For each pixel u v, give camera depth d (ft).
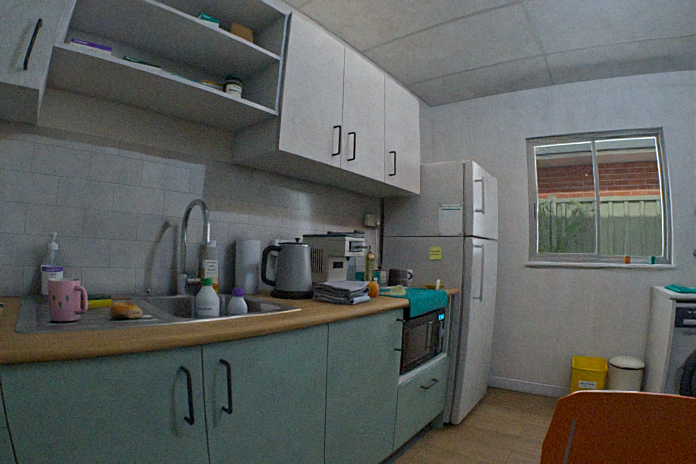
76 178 3.025
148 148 3.673
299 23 4.137
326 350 3.361
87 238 3.138
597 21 4.563
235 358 2.540
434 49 6.627
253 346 2.680
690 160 5.098
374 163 5.454
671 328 4.027
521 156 7.927
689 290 4.063
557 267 7.217
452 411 5.945
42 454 1.359
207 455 2.267
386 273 7.206
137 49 3.426
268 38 4.235
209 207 4.358
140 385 1.933
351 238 4.737
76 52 2.189
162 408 2.036
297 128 4.160
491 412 6.487
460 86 8.217
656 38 4.402
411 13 5.471
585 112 6.784
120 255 3.436
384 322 4.183
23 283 2.579
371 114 5.410
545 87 7.450
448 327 6.000
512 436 5.358
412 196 6.894
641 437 1.440
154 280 3.757
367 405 3.928
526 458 4.555
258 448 2.656
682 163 5.232
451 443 5.358
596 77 6.454
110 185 3.333
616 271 6.252
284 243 4.295
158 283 3.796
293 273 4.205
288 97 4.033
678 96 5.184
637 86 5.852
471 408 6.441
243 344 2.605
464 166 6.202
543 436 5.174
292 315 3.139
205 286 3.557
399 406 4.547
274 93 4.002
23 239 2.591
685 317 3.949
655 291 5.239
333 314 3.367
